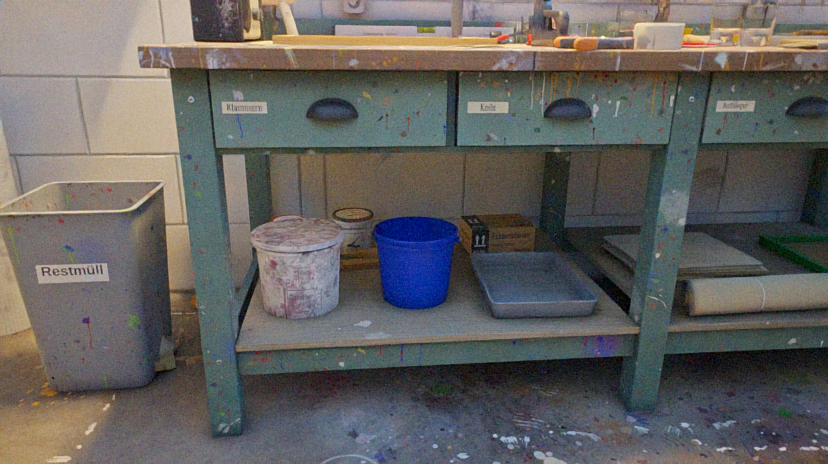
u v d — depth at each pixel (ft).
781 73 4.159
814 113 4.185
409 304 4.952
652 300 4.636
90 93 6.280
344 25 6.148
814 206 7.305
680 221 4.446
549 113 4.026
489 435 4.636
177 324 6.338
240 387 4.574
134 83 6.297
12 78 6.159
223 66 3.571
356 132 3.954
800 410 5.017
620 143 4.188
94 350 5.020
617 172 7.230
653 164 4.459
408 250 4.726
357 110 3.910
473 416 4.864
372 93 3.886
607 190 7.291
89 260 4.731
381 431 4.667
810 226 7.301
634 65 3.851
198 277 4.160
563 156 6.690
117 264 4.768
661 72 4.061
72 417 4.810
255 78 3.775
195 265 4.130
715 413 4.955
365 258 5.923
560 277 5.617
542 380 5.384
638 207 7.411
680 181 4.343
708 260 5.692
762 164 7.414
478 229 6.095
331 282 4.837
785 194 7.581
